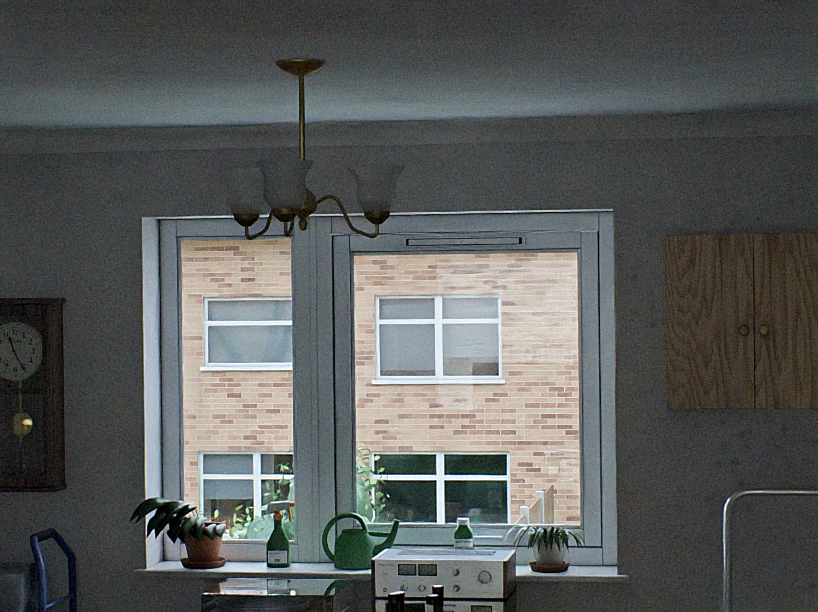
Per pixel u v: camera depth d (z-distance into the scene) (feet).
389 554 21.307
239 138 22.317
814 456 21.352
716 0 12.847
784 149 21.374
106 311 22.637
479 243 22.558
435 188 22.001
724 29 14.316
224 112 20.545
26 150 22.748
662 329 21.606
